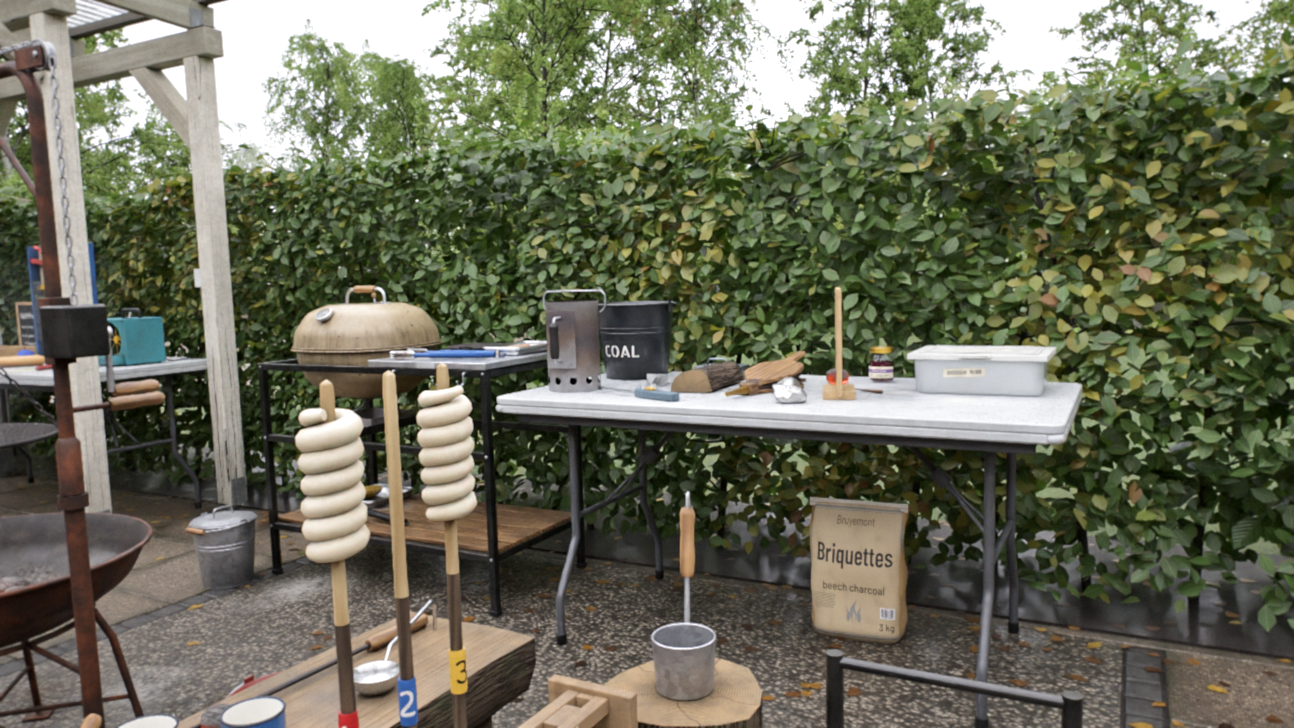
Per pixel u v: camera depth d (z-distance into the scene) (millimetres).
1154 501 2662
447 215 3826
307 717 1376
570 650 2632
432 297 3857
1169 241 2550
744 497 3285
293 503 4474
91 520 2294
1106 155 2577
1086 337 2611
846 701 2272
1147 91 2595
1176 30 20867
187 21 4079
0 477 5340
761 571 3256
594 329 2708
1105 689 2294
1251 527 2686
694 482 3316
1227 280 2460
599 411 2463
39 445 5401
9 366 4186
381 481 4908
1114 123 2579
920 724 2147
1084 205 2791
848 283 2998
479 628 1706
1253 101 2472
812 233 3015
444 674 1514
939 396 2385
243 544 3272
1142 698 2253
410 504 3529
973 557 3120
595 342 2714
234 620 2947
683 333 3269
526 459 4365
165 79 4315
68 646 2770
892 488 2949
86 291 3687
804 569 3264
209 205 4168
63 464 1695
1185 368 2516
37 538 2282
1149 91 2589
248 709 1273
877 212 3080
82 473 1721
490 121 26483
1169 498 2711
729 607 2931
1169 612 2767
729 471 3256
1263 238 2424
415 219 3958
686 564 1456
